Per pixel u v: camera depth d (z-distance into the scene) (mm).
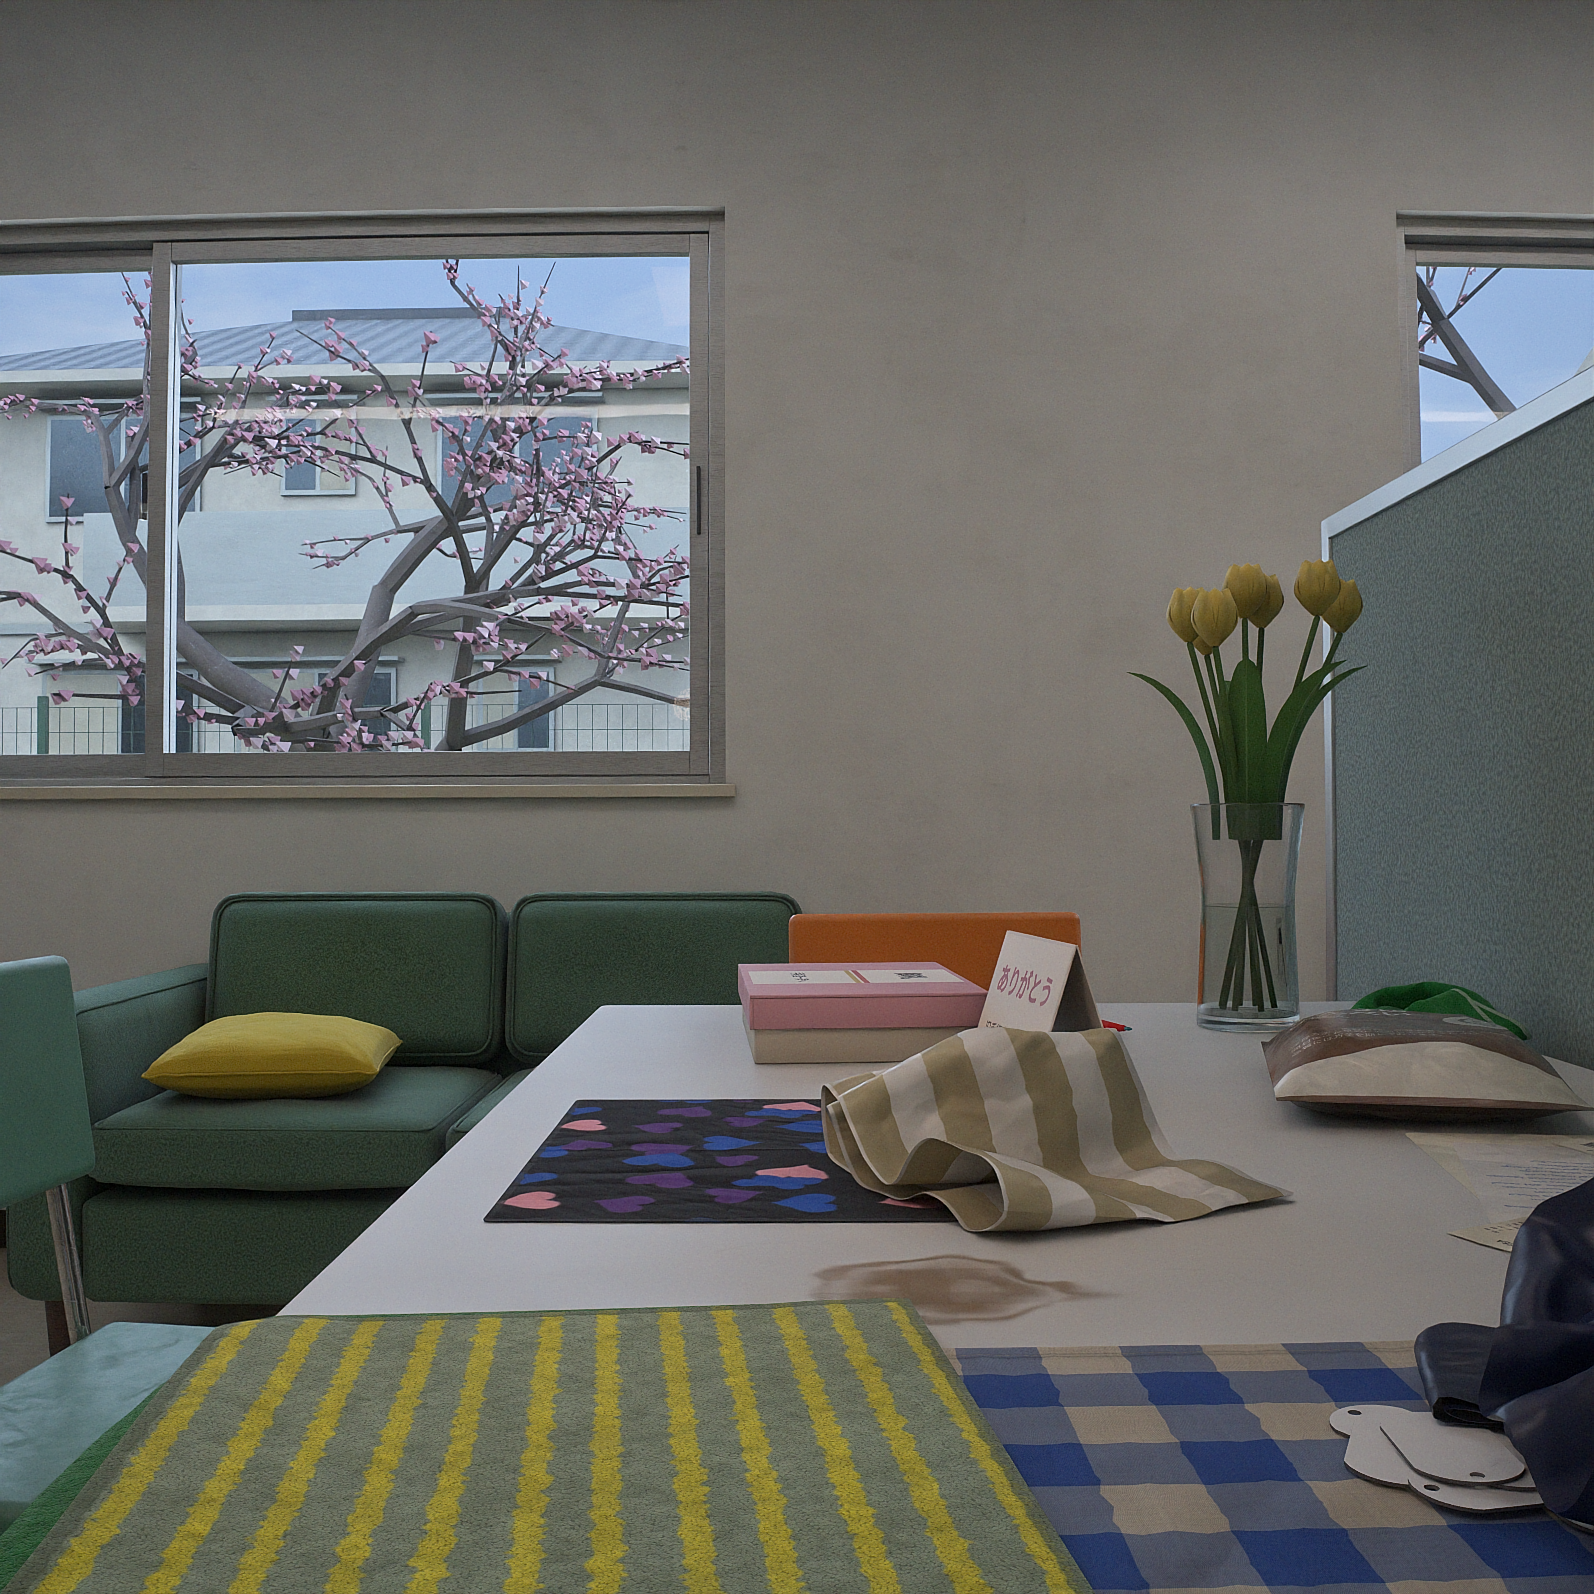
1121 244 3116
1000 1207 670
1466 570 1280
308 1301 554
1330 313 3112
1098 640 3101
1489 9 3124
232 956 2785
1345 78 3121
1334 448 3107
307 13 3127
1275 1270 588
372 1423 427
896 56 3123
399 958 2782
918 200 3118
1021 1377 475
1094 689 3099
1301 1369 478
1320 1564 349
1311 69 3122
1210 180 3118
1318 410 3109
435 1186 733
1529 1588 334
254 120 3123
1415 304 3201
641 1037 1249
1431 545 1351
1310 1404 448
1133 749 3097
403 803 3097
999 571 3104
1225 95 3121
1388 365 3110
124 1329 1316
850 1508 374
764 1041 1107
